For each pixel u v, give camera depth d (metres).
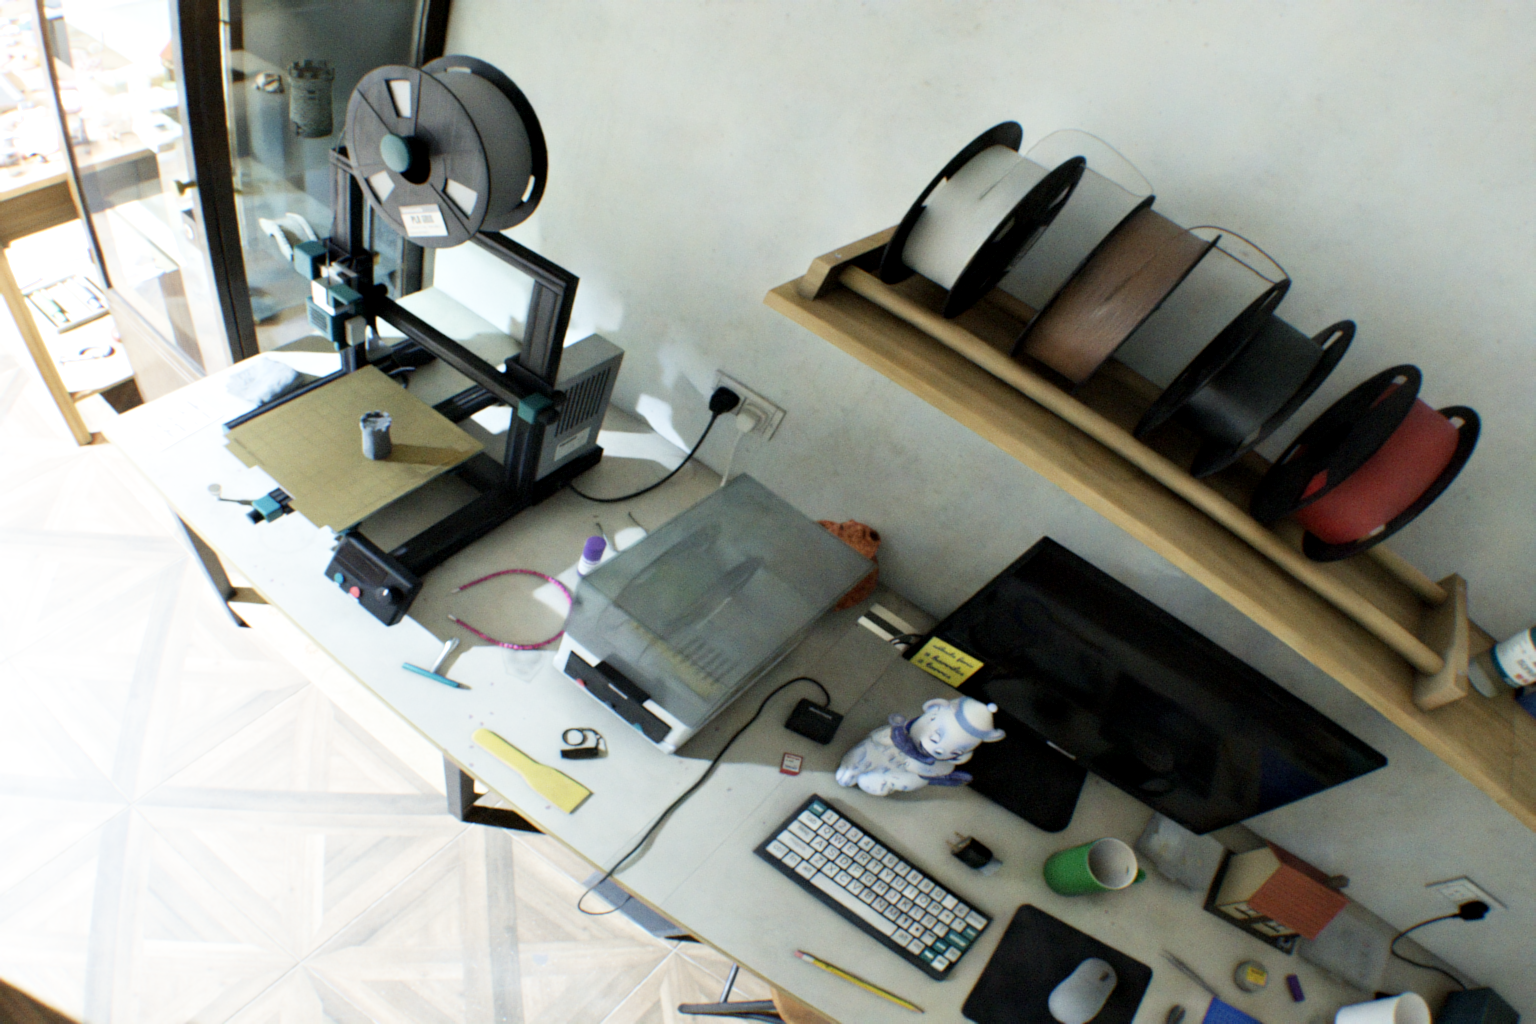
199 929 1.187
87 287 1.823
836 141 0.800
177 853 1.261
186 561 1.644
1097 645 0.854
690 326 1.100
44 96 1.317
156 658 1.486
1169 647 0.807
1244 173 0.602
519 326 1.314
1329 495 0.554
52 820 1.210
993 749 1.062
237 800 1.366
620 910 1.424
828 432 1.087
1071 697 0.920
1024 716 0.979
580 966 1.360
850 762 0.968
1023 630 0.894
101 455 1.734
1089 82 0.623
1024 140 0.693
